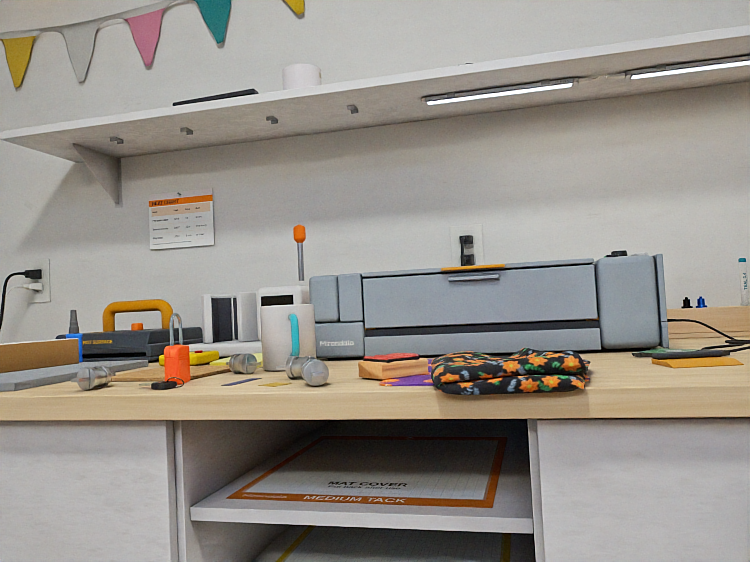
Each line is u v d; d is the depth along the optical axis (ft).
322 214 4.672
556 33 4.300
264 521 2.332
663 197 4.093
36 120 5.342
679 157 4.078
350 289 3.320
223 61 4.922
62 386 2.711
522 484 2.490
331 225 4.651
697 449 1.892
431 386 2.113
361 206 4.599
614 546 1.939
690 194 4.054
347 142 4.644
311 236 4.687
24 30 5.326
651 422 1.926
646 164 4.126
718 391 1.821
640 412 1.871
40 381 2.755
